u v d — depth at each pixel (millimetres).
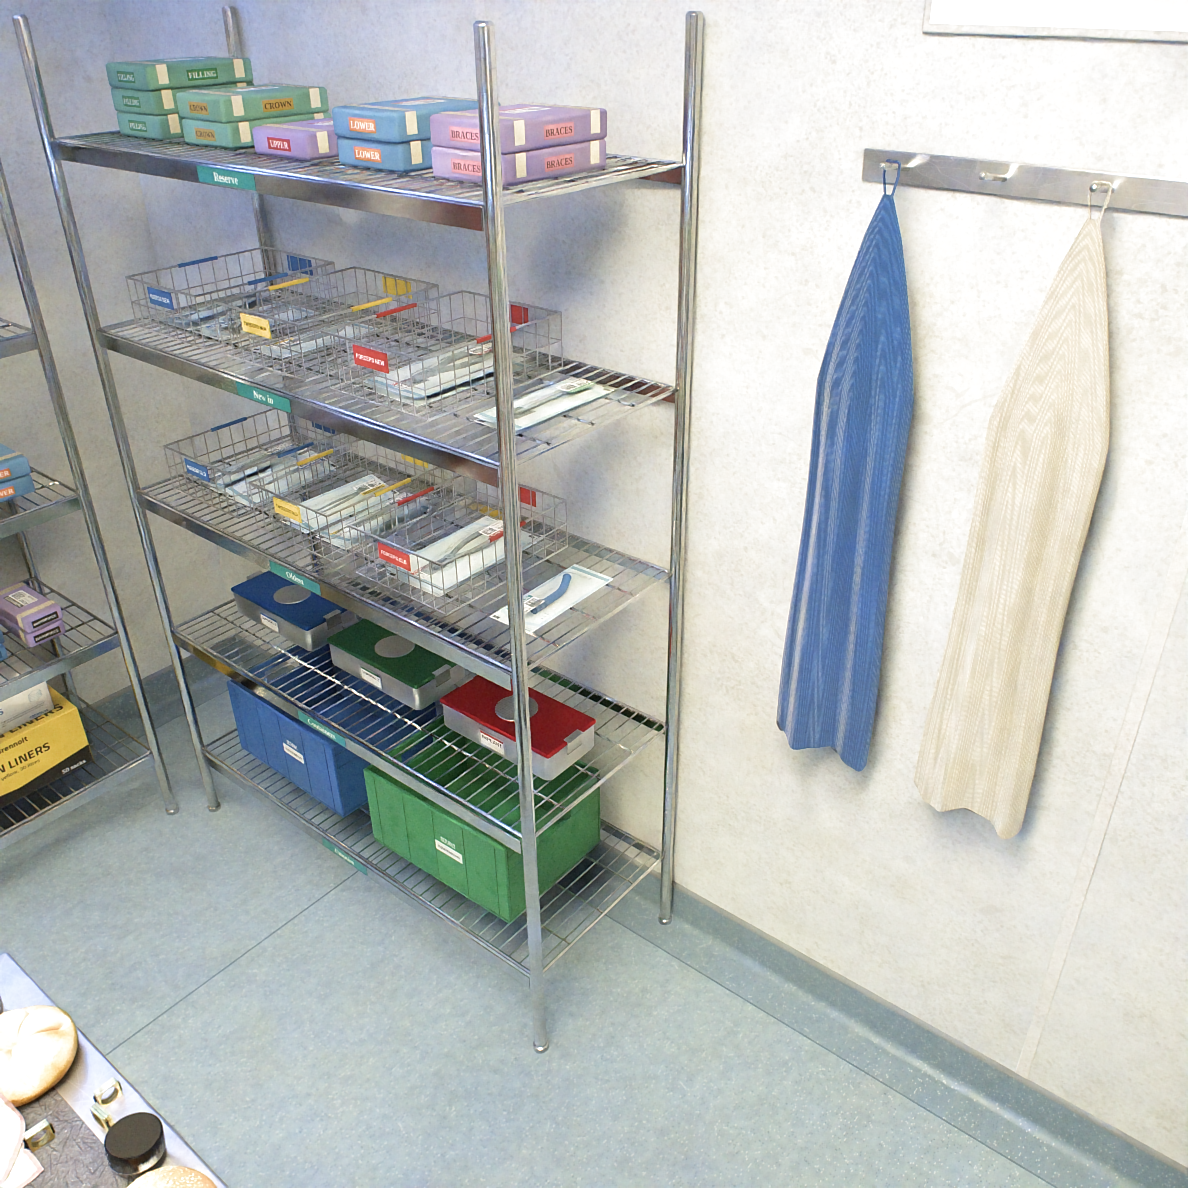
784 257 1560
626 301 1777
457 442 2202
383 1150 1915
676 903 2358
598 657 2192
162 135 1842
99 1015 2168
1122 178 1233
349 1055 2086
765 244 1571
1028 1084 1904
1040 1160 1886
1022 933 1781
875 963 2036
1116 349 1320
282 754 2463
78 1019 2159
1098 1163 1871
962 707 1578
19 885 2481
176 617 3047
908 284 1457
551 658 2293
